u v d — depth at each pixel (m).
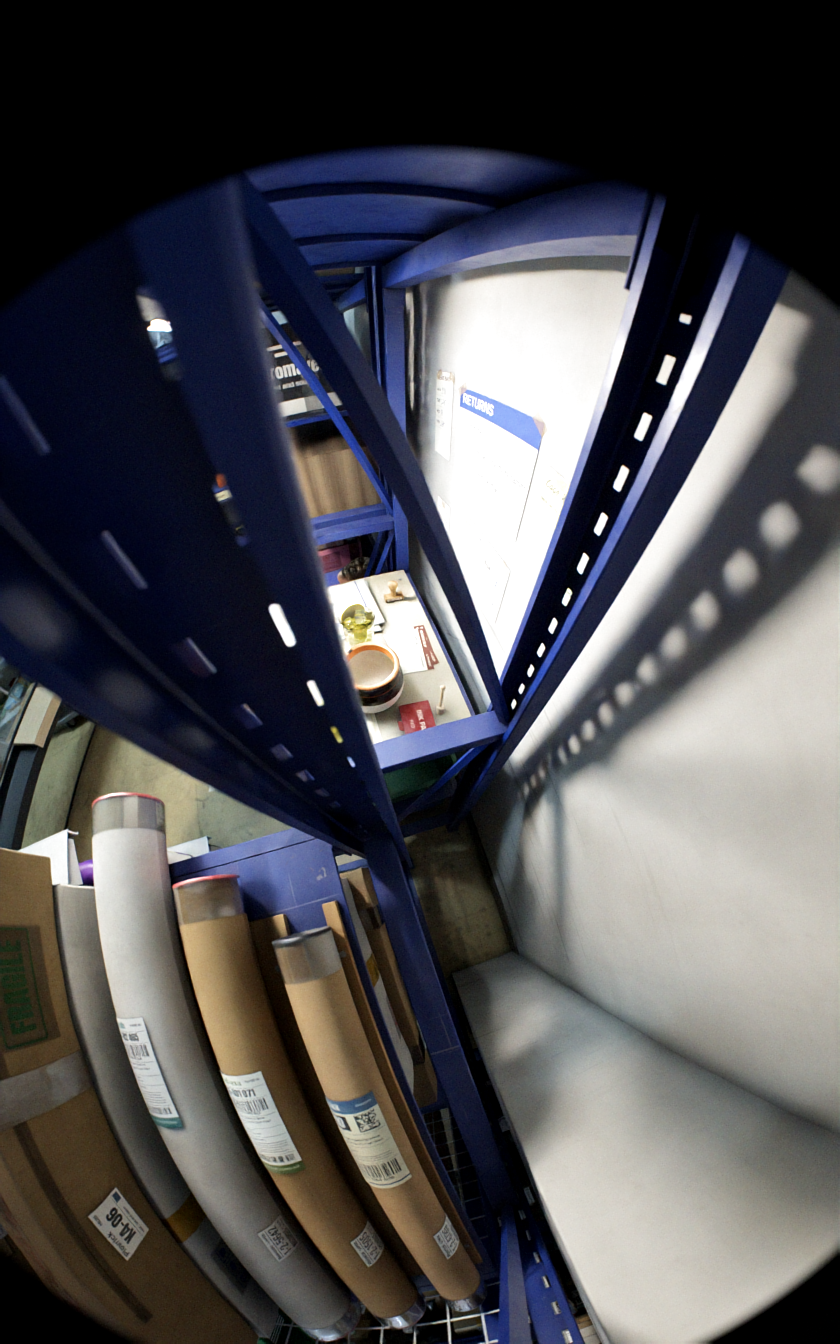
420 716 0.738
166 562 0.068
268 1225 0.143
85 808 1.527
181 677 0.112
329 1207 0.165
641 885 0.420
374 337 0.348
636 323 0.062
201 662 0.185
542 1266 0.144
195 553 0.070
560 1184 0.203
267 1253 0.115
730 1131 0.153
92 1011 0.209
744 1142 0.127
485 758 0.812
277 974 0.308
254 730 0.169
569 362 0.174
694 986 0.314
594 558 0.254
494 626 0.670
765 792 0.202
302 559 0.054
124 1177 0.112
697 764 0.280
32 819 1.483
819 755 0.143
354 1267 0.122
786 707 0.165
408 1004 0.605
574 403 0.211
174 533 0.062
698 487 0.158
